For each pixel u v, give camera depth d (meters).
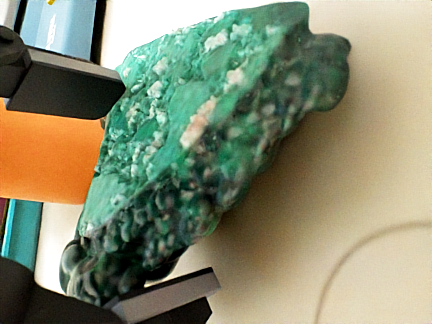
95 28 0.334
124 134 0.133
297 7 0.091
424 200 0.078
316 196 0.101
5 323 0.065
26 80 0.122
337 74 0.084
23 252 0.334
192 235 0.095
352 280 0.088
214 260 0.131
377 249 0.084
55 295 0.079
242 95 0.091
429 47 0.084
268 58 0.090
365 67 0.097
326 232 0.096
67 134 0.233
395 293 0.079
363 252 0.087
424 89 0.083
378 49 0.095
